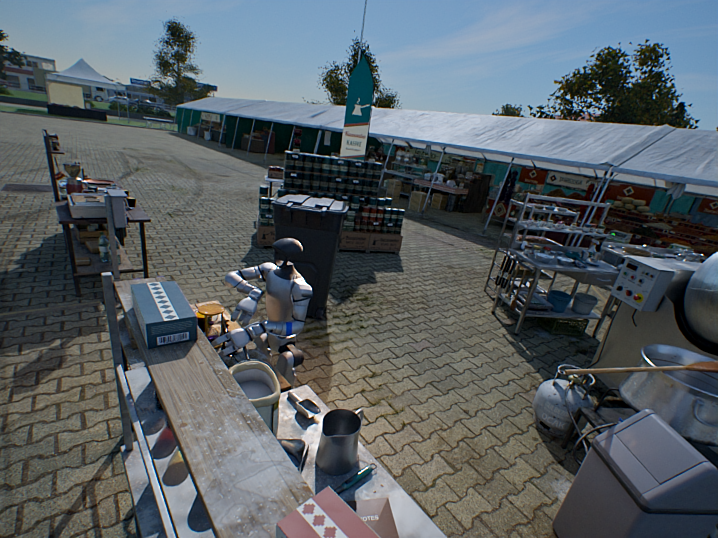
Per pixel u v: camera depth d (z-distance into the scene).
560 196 9.727
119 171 9.777
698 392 1.855
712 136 7.291
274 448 0.544
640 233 7.797
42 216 5.519
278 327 1.697
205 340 0.776
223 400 0.621
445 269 5.859
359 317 3.903
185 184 9.381
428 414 2.653
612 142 7.806
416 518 1.086
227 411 0.599
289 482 0.496
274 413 1.160
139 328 0.783
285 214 3.287
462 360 3.397
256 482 0.489
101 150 13.063
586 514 1.731
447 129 10.792
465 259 6.553
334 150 16.710
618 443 1.651
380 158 14.632
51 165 3.599
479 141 9.334
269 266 1.928
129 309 0.848
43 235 4.807
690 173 6.204
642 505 1.450
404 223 8.688
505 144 8.809
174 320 0.729
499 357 3.543
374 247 6.053
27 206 5.860
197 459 0.509
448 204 11.078
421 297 4.654
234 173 12.361
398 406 2.684
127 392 0.936
